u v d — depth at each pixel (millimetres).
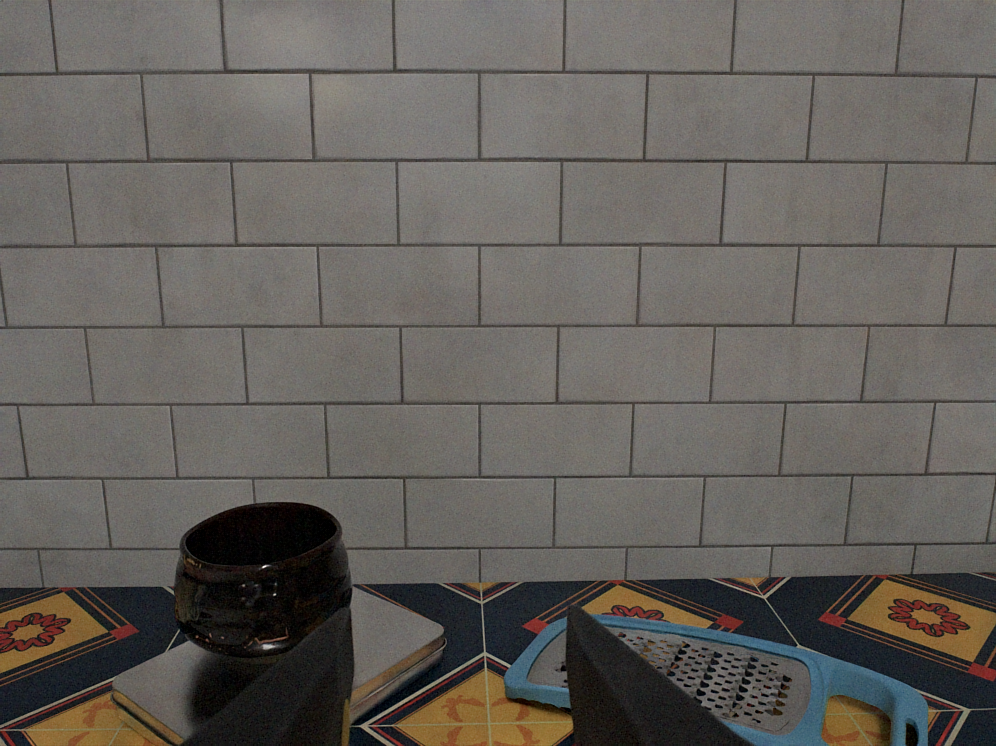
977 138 768
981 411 831
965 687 562
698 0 736
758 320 806
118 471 834
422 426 827
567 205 778
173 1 730
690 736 85
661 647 571
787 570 870
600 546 862
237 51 741
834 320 807
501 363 813
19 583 862
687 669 542
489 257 788
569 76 750
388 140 761
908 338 812
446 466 837
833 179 775
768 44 745
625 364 815
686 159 770
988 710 537
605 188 774
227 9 732
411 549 860
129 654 603
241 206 774
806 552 866
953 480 849
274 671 100
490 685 568
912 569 874
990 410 831
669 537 859
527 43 743
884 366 819
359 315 800
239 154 762
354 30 738
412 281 792
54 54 740
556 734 517
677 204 778
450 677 577
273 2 731
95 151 760
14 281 787
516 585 709
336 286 793
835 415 830
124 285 789
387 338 806
